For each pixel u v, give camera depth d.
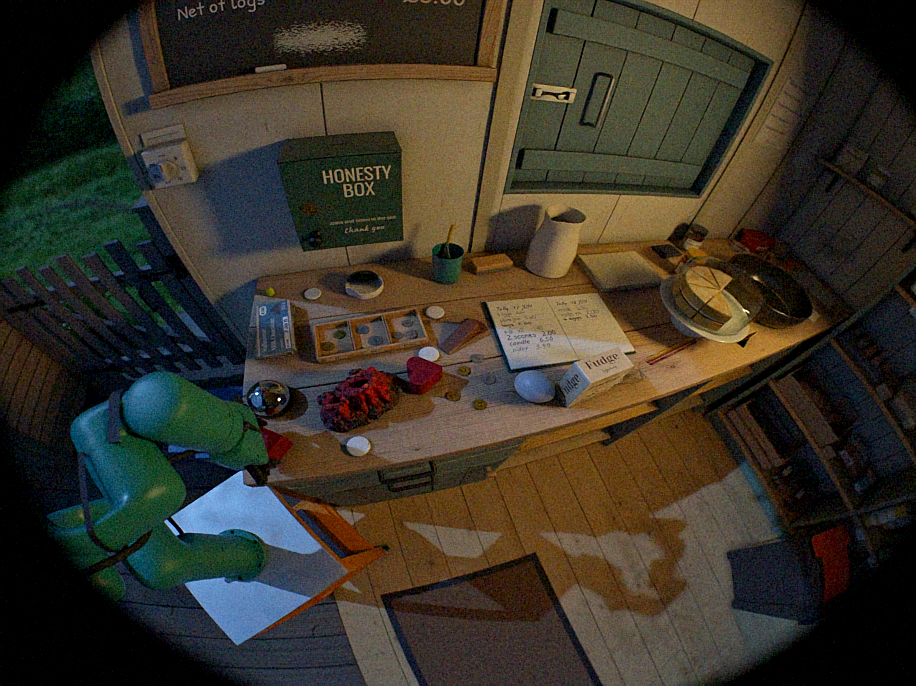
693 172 0.915
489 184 0.750
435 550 1.075
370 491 0.832
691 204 0.998
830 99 0.683
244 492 0.578
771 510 1.174
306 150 0.493
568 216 0.827
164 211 0.547
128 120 0.373
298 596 0.449
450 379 0.645
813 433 1.012
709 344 0.784
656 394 0.664
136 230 2.685
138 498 0.177
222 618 0.374
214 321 1.175
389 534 1.098
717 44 0.558
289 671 0.624
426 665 0.734
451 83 0.534
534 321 0.761
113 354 1.111
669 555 1.089
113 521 0.153
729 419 1.445
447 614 0.895
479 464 0.847
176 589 0.744
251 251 0.713
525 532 1.156
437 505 1.205
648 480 1.340
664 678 0.671
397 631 0.826
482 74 0.497
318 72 0.420
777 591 0.730
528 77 0.556
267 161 0.555
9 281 0.620
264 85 0.407
